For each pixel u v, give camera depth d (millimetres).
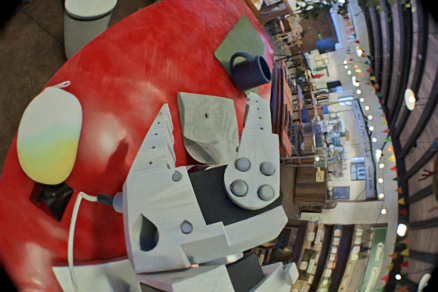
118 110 168
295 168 3832
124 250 146
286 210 3084
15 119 238
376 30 2186
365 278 698
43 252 54
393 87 2765
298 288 1045
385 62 2760
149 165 65
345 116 5358
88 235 114
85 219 117
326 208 4029
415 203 1483
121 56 165
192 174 61
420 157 1534
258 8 822
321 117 4061
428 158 1076
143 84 196
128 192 50
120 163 166
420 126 1397
